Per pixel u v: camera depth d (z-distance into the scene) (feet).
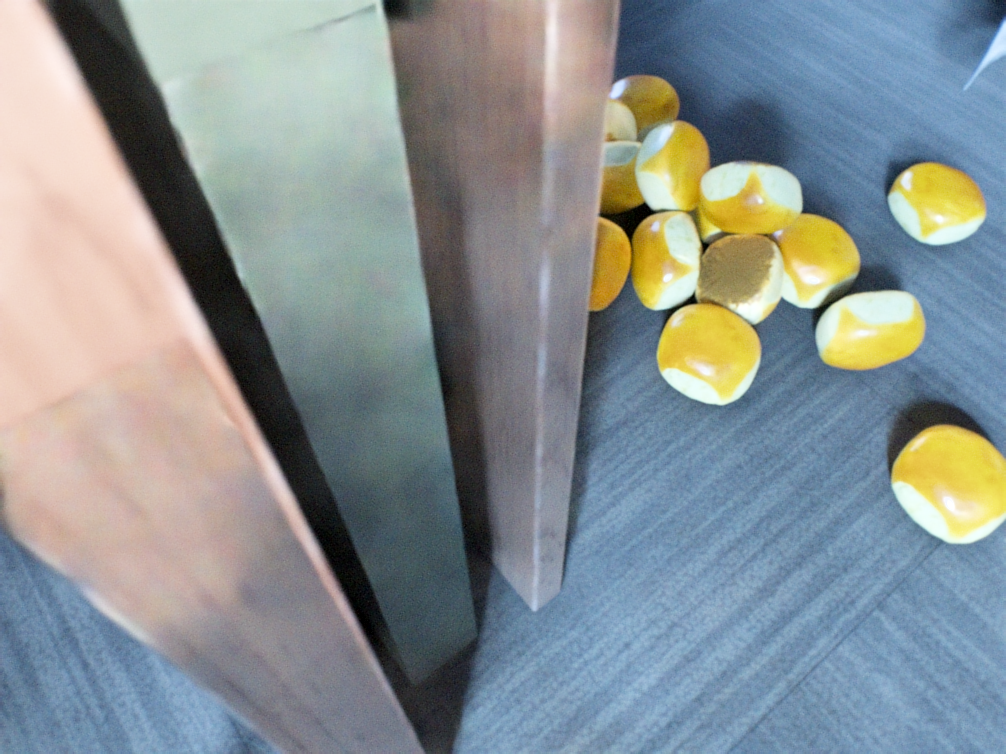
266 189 0.638
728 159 2.607
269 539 0.579
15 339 0.344
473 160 0.897
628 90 2.560
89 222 0.331
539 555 1.577
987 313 2.263
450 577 1.461
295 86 0.594
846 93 2.766
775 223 2.085
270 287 0.709
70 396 0.382
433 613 1.528
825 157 2.604
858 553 1.901
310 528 1.712
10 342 0.343
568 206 0.850
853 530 1.932
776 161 2.598
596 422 2.101
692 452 2.050
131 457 0.435
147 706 1.750
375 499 1.087
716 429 2.084
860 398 2.125
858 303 2.027
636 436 2.077
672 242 2.139
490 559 1.900
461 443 1.561
